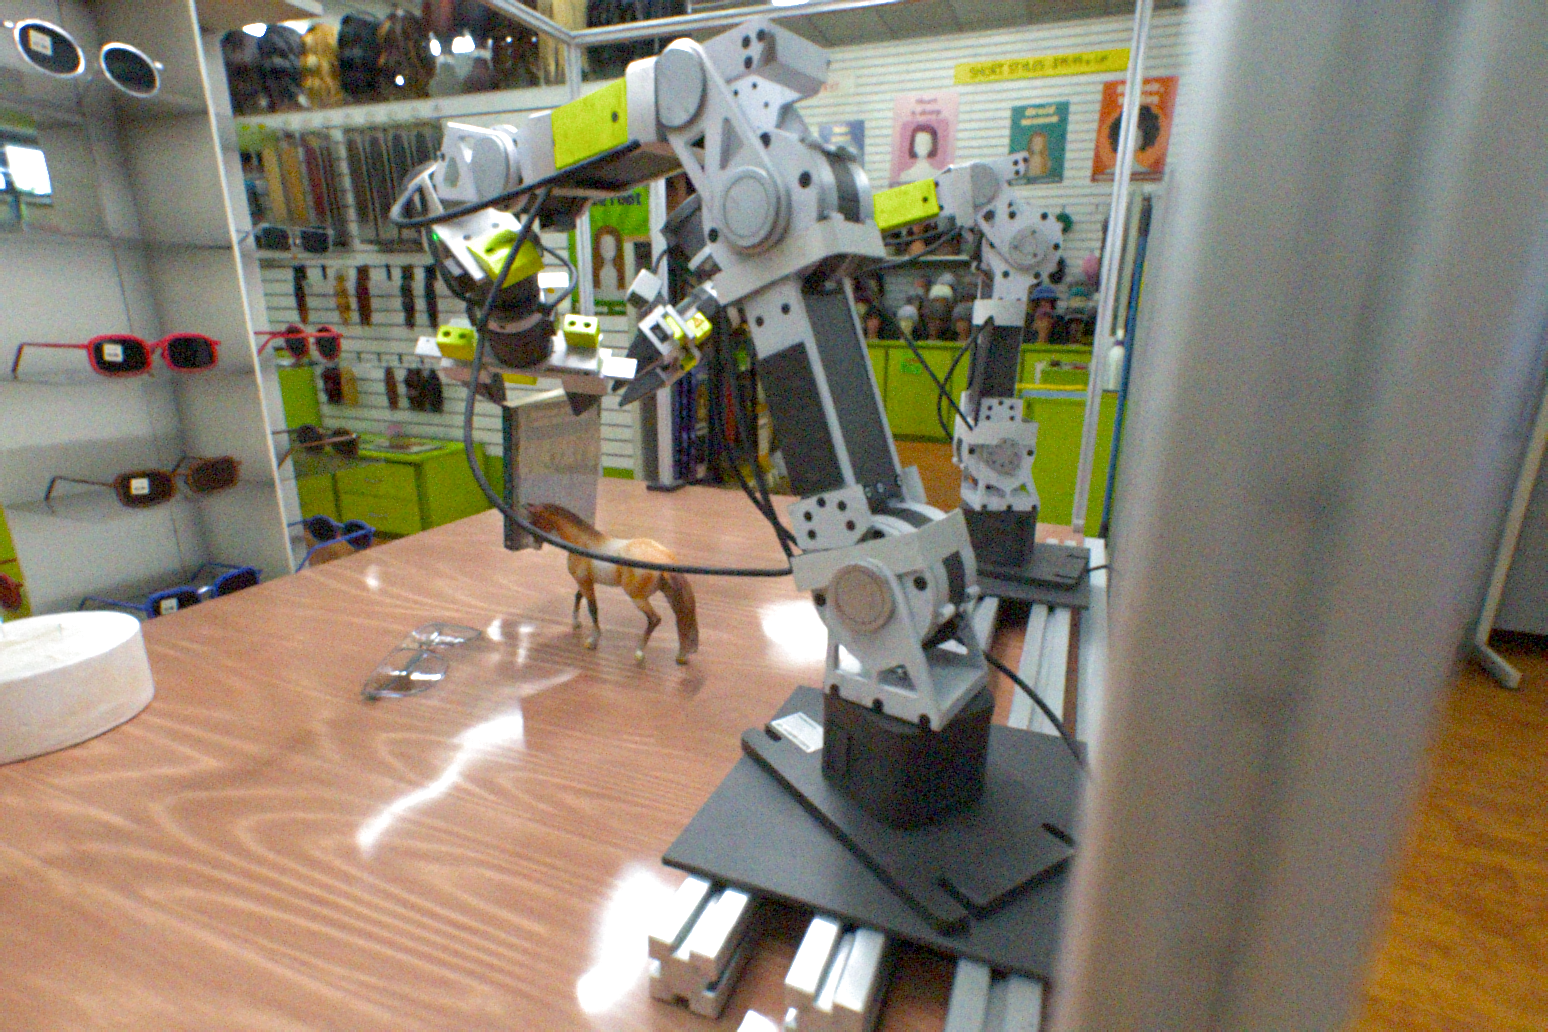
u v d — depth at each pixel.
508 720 0.668
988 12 6.511
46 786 0.572
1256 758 0.061
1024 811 0.466
